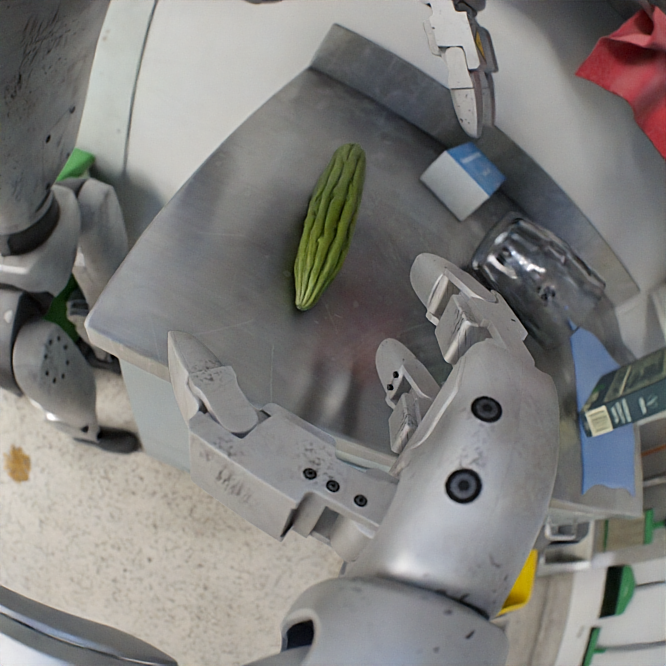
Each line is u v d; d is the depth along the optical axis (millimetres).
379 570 62
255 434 91
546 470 70
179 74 444
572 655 926
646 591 820
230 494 90
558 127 394
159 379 237
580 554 1283
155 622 674
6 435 680
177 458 630
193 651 674
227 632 752
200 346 116
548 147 429
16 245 250
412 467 82
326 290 247
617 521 1167
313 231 225
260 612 826
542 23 268
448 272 155
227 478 87
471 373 93
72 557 647
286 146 296
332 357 227
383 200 326
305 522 90
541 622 1229
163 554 788
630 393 293
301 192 277
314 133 326
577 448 329
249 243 233
